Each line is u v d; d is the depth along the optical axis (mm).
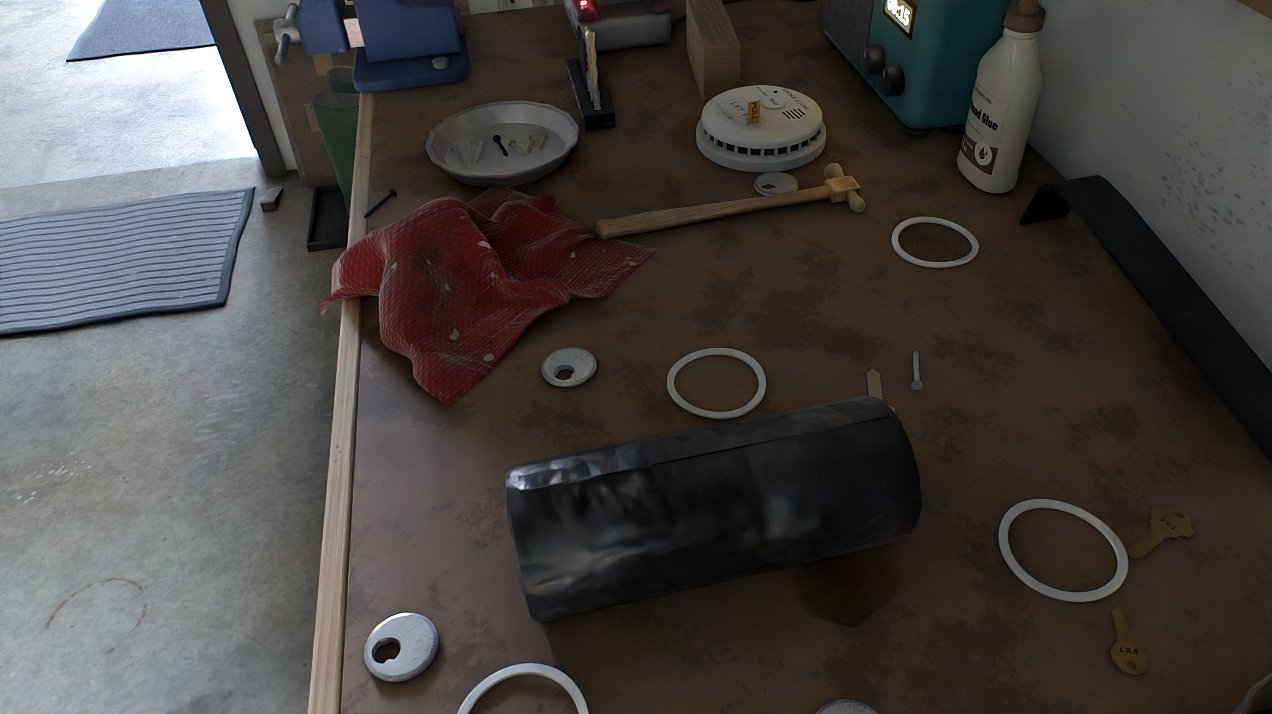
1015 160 774
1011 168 779
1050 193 729
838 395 619
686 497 457
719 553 461
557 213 793
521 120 922
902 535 489
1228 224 637
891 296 696
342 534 548
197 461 1805
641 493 457
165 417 1902
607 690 466
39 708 1426
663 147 881
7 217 2519
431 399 632
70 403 1945
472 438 602
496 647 487
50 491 1761
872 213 782
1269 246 606
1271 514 532
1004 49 731
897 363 640
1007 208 779
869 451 473
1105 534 523
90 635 1520
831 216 781
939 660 471
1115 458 568
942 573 511
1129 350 641
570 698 464
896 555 521
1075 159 796
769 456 470
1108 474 559
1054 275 708
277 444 1831
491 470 581
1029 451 575
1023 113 743
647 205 805
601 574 452
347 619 504
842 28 955
